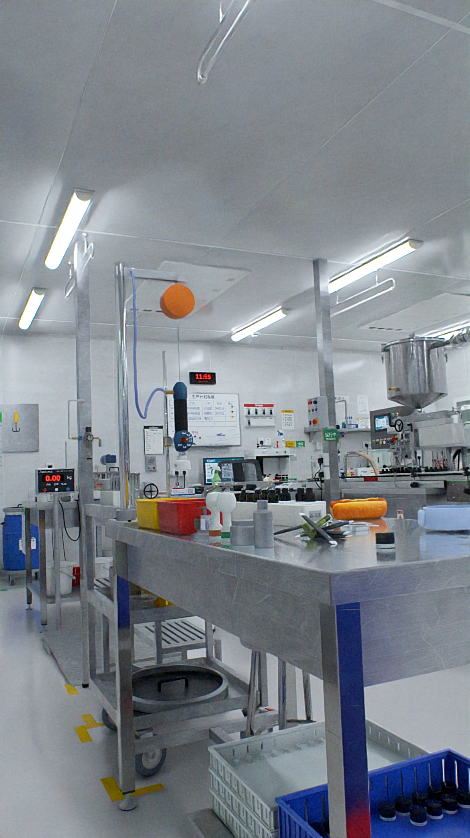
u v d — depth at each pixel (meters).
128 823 1.669
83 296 4.078
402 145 3.054
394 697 2.536
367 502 1.572
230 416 7.419
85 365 4.043
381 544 0.967
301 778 1.301
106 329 6.535
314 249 4.446
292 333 7.069
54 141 2.893
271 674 2.904
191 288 5.184
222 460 6.532
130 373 6.973
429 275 5.139
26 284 4.956
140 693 2.141
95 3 2.055
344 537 1.127
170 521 1.383
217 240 4.205
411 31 2.248
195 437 7.209
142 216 3.770
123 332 1.764
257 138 2.943
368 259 4.697
